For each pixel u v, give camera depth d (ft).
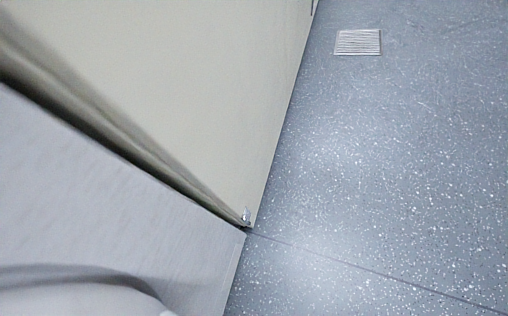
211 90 0.469
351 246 1.467
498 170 1.532
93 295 0.303
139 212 0.450
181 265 0.677
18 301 0.226
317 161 1.880
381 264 1.376
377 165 1.744
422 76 2.153
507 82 1.909
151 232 0.501
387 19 2.802
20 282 0.288
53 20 0.181
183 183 0.560
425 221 1.455
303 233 1.579
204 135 0.477
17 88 0.285
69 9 0.191
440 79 2.085
